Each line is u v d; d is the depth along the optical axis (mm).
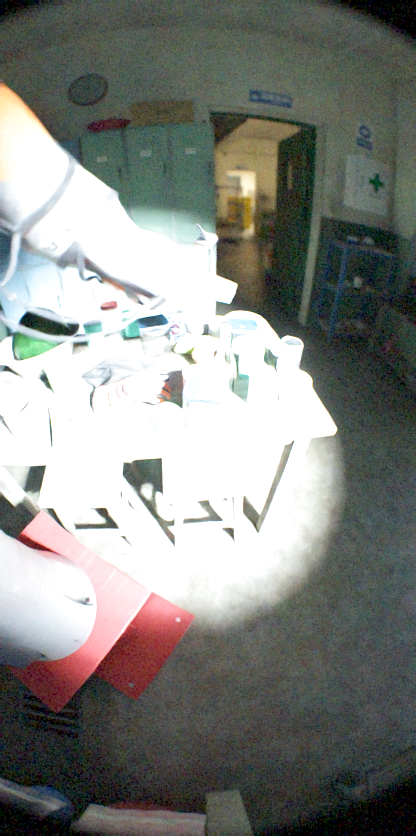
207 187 1449
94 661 357
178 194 1471
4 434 703
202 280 510
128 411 755
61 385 780
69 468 968
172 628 893
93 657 363
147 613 940
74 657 358
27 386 868
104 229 303
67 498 874
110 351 998
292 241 2442
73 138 1116
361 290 2199
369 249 1865
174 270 395
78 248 293
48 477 937
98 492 894
